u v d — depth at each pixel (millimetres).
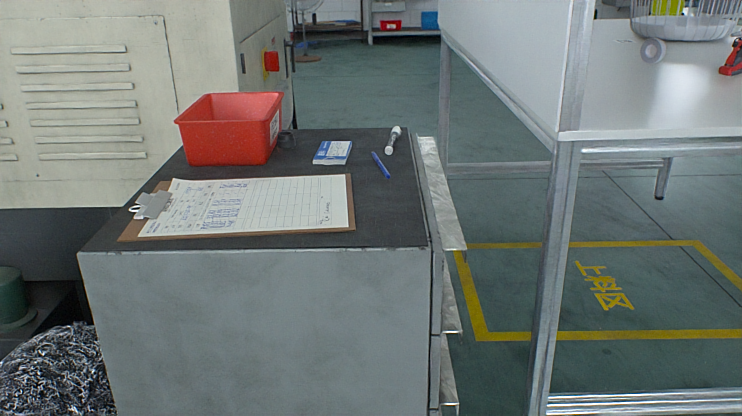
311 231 821
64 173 1538
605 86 1464
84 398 1160
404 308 819
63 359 1213
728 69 1532
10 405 1099
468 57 2070
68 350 1246
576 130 1121
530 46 1268
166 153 1512
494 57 1606
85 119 1471
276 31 1999
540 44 1198
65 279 1703
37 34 1393
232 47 1404
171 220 863
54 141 1493
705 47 1960
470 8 1926
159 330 838
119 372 870
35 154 1517
